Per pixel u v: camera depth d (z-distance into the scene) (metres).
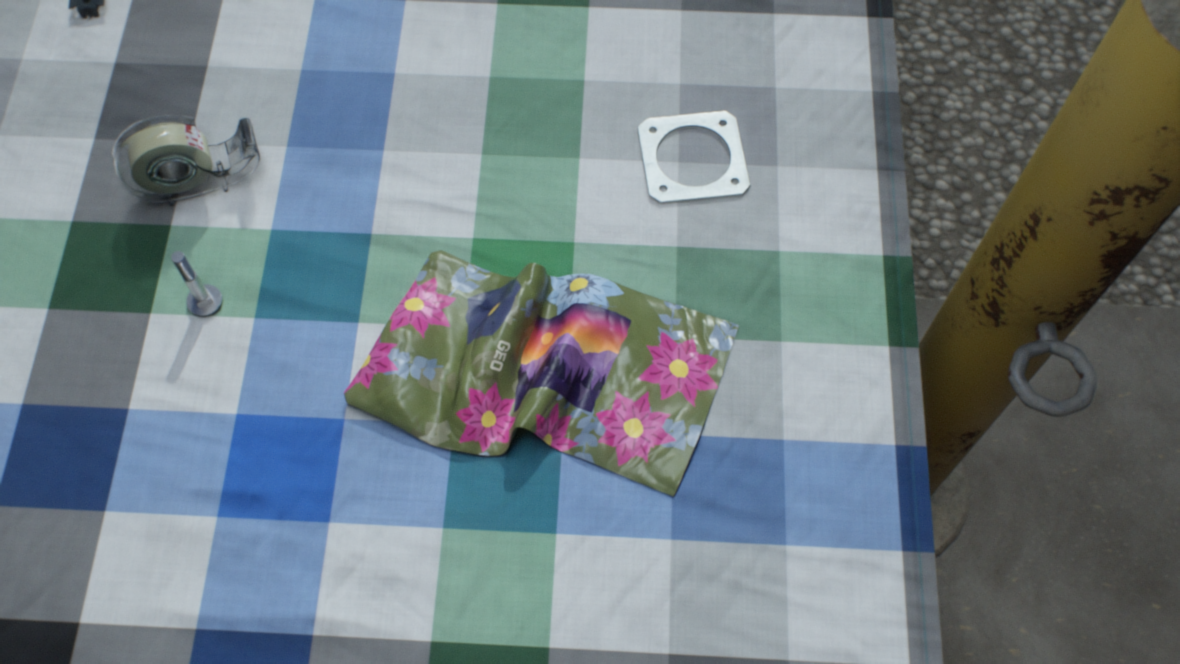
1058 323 1.045
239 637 0.731
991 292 1.051
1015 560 1.571
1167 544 1.579
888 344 0.812
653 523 0.760
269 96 0.906
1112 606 1.544
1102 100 0.818
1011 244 0.992
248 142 0.831
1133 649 1.521
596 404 0.786
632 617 0.734
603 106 0.899
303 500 0.768
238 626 0.734
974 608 1.545
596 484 0.771
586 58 0.918
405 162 0.879
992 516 1.597
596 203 0.862
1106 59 0.805
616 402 0.783
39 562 0.753
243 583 0.746
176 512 0.766
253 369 0.808
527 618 0.735
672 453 0.772
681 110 0.897
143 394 0.801
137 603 0.741
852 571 0.745
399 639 0.730
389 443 0.785
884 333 0.816
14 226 0.859
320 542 0.756
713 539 0.755
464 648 0.727
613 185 0.869
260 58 0.921
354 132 0.891
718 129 0.884
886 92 0.902
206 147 0.833
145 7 0.944
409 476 0.775
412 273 0.839
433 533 0.758
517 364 0.798
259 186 0.871
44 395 0.802
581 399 0.790
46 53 0.925
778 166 0.875
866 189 0.865
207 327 0.822
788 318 0.821
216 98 0.905
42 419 0.794
